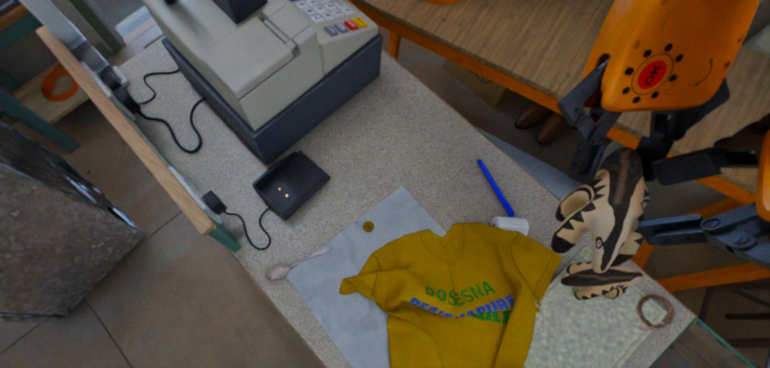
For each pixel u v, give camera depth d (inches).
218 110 27.43
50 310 57.55
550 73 31.91
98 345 61.31
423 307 23.19
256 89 20.78
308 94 24.14
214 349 60.06
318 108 26.20
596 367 22.55
